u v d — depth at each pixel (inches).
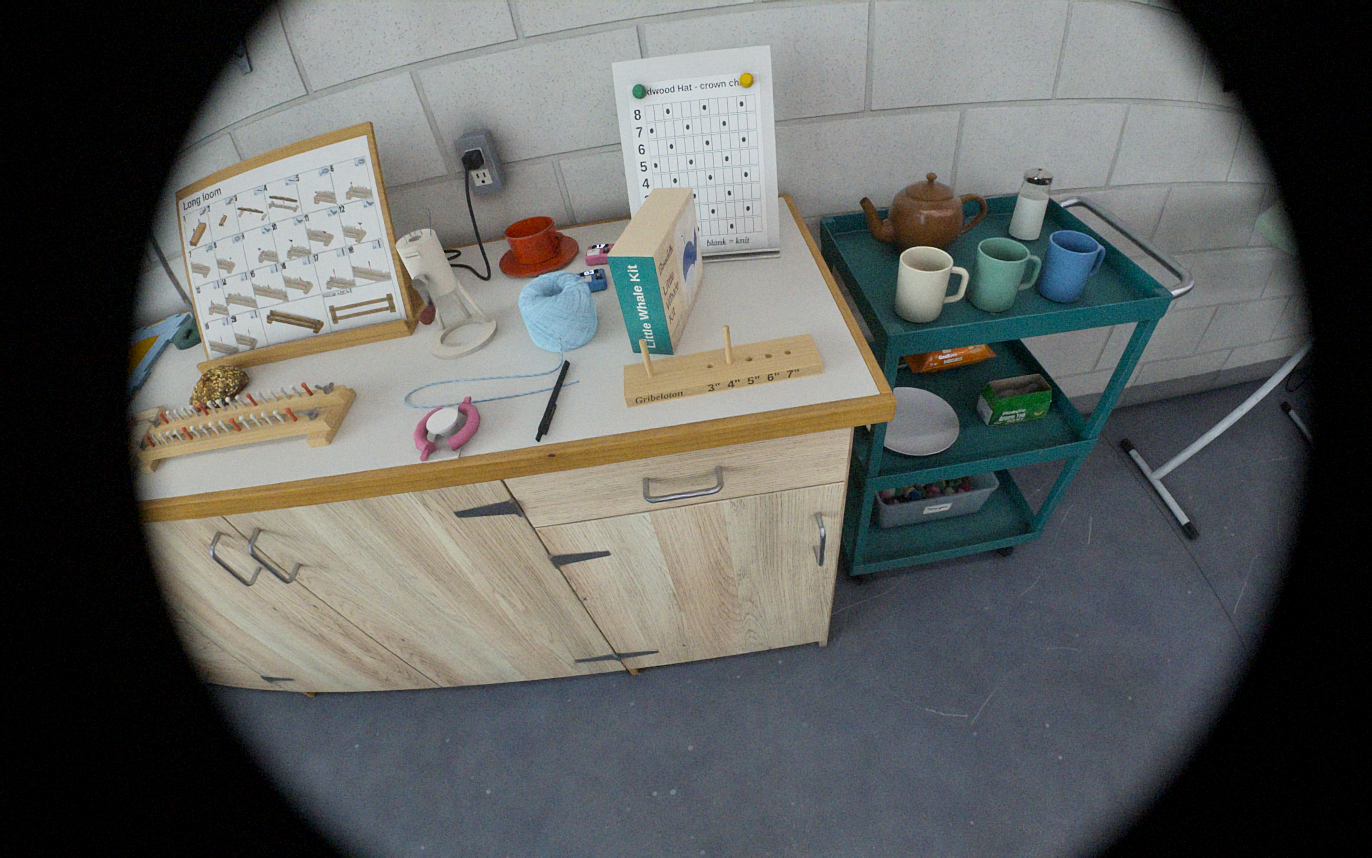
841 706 44.87
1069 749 39.44
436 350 29.96
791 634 44.02
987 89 37.32
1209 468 57.30
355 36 30.08
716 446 24.55
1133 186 43.94
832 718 44.22
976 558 53.61
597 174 38.93
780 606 39.90
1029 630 47.45
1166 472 55.60
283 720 46.20
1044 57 35.82
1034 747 40.11
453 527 28.58
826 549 34.67
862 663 47.40
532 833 39.24
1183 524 52.12
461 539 29.44
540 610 36.27
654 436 23.70
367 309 32.02
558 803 40.93
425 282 26.57
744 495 29.47
